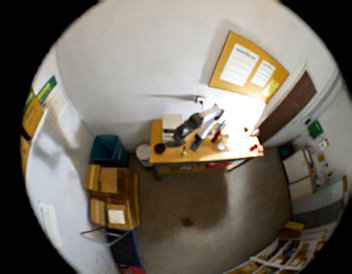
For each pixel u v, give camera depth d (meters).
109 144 1.304
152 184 1.525
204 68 0.657
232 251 1.111
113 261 0.569
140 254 0.876
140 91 0.755
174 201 1.469
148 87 0.740
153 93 0.804
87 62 0.336
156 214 1.308
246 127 1.246
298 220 1.270
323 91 0.515
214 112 0.641
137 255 0.767
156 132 0.999
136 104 0.867
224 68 0.642
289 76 0.601
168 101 0.913
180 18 0.292
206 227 1.335
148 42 0.413
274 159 2.380
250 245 1.174
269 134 1.780
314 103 0.854
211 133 1.113
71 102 0.535
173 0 0.151
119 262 0.575
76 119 0.680
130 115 0.970
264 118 1.263
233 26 0.326
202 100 0.916
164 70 0.635
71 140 0.621
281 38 0.268
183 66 0.629
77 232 0.332
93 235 0.566
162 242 1.088
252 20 0.233
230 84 0.783
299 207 1.420
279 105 1.032
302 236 0.704
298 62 0.395
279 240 1.120
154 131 1.000
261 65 0.572
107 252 0.609
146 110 0.960
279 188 1.943
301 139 1.966
